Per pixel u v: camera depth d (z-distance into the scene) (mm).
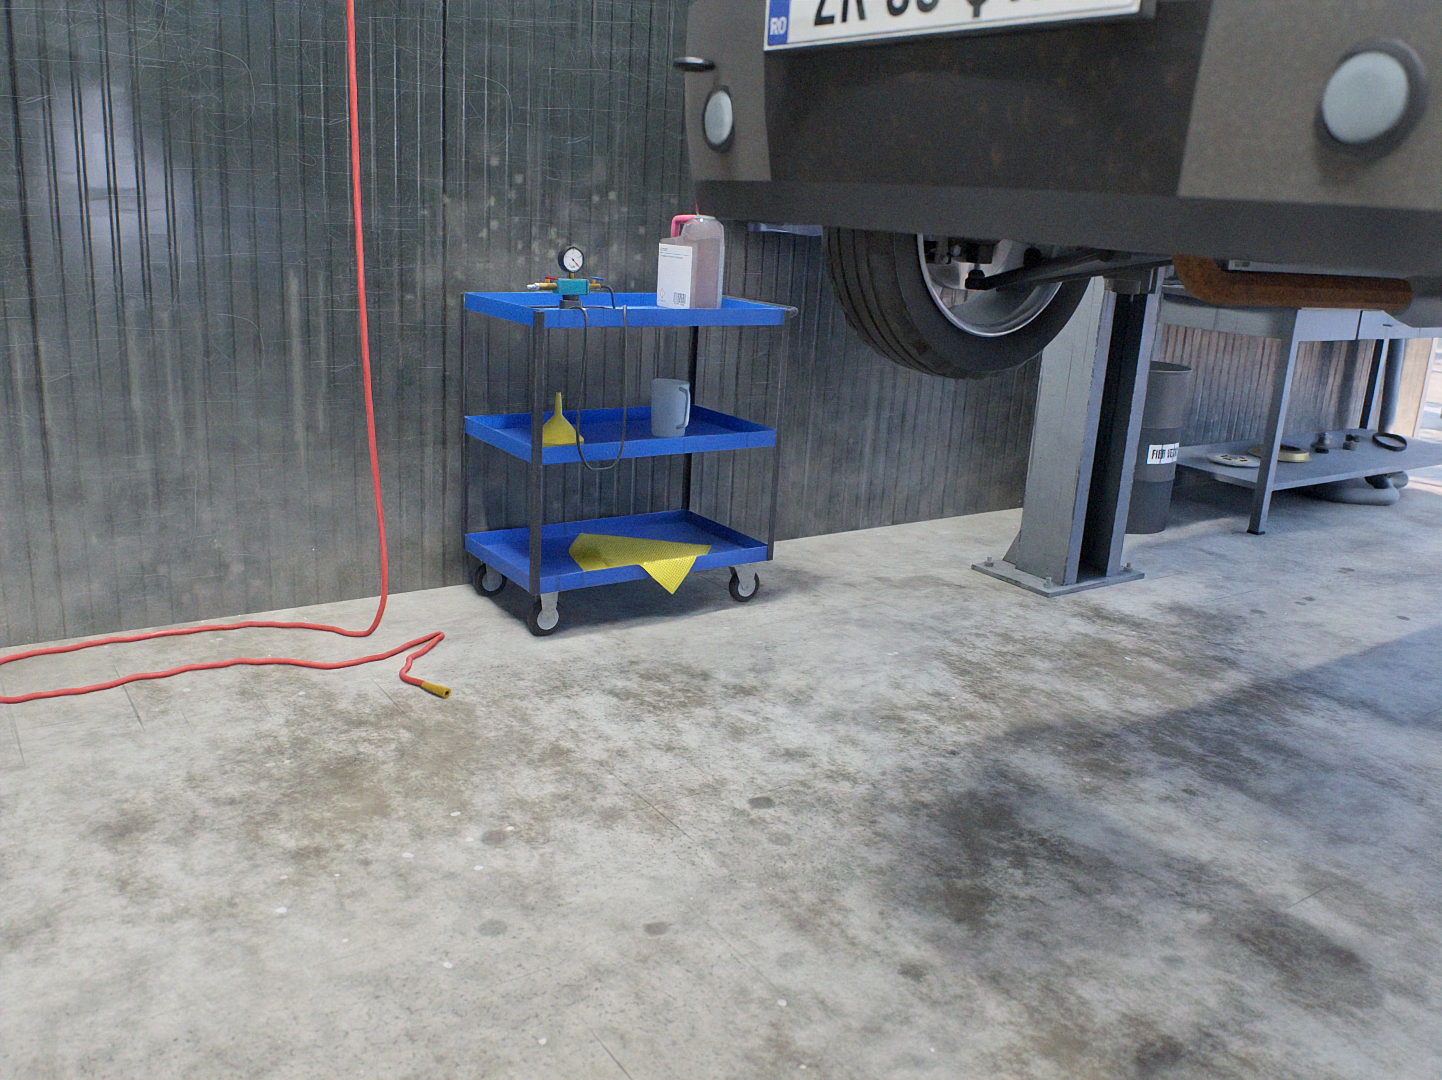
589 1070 1589
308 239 3016
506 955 1821
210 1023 1630
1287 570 4162
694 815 2273
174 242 2842
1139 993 1812
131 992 1680
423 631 3128
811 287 3956
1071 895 2071
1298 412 5848
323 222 3026
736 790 2379
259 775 2323
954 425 4502
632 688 2844
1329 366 5905
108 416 2858
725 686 2888
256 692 2697
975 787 2448
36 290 2704
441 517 3420
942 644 3253
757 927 1930
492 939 1858
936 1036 1694
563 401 3546
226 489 3060
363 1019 1659
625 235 3520
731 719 2705
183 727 2504
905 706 2831
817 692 2883
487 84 3172
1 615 2834
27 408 2755
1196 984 1841
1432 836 2339
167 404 2927
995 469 4694
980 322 2355
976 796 2410
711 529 3694
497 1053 1610
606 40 3329
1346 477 4916
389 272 3155
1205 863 2198
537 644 3085
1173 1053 1682
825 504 4237
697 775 2432
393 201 3113
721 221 3694
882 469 4350
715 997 1753
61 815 2131
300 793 2265
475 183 3224
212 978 1723
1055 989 1813
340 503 3241
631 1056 1620
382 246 3127
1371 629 3579
